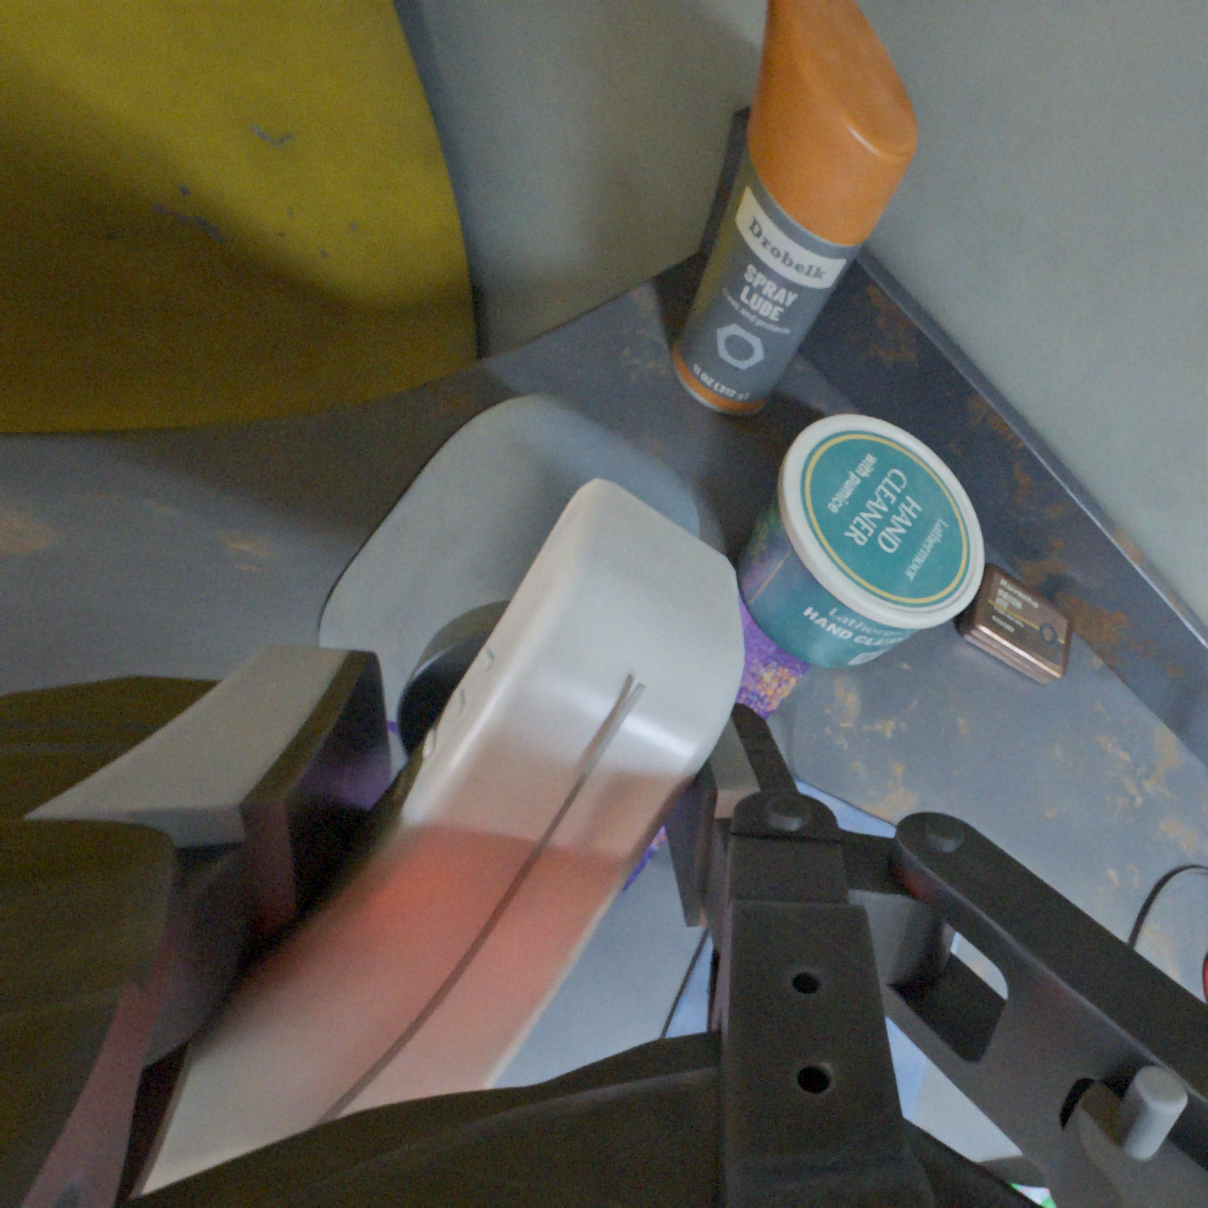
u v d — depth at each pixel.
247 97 0.471
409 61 0.501
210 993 0.069
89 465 0.308
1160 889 0.590
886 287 0.461
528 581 0.090
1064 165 0.391
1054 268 0.432
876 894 0.086
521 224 0.561
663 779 0.083
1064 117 0.377
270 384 0.562
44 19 0.436
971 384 0.488
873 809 0.454
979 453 0.525
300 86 0.479
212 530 0.313
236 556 0.312
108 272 0.489
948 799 0.492
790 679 0.443
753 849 0.079
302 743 0.075
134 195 0.474
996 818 0.512
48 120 0.451
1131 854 0.588
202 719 0.075
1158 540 0.546
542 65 0.481
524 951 0.081
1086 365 0.469
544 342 0.406
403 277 0.562
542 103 0.495
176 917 0.060
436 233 0.558
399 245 0.547
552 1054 0.319
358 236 0.529
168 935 0.058
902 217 0.442
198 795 0.067
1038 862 0.525
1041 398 0.499
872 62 0.332
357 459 0.341
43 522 0.299
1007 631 0.536
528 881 0.079
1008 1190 0.055
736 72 0.429
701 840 0.090
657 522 0.100
